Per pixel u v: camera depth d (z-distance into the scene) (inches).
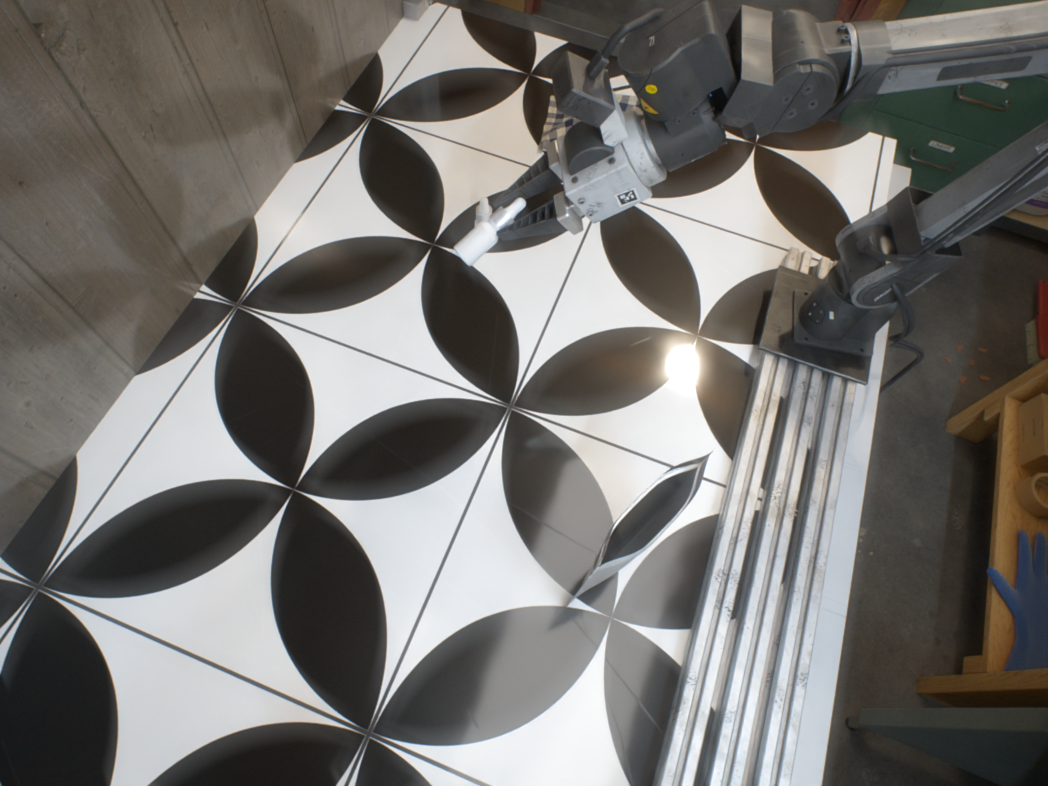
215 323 32.63
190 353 31.81
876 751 58.04
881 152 40.54
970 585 65.09
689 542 28.99
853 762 57.56
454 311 33.70
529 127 39.86
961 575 65.49
